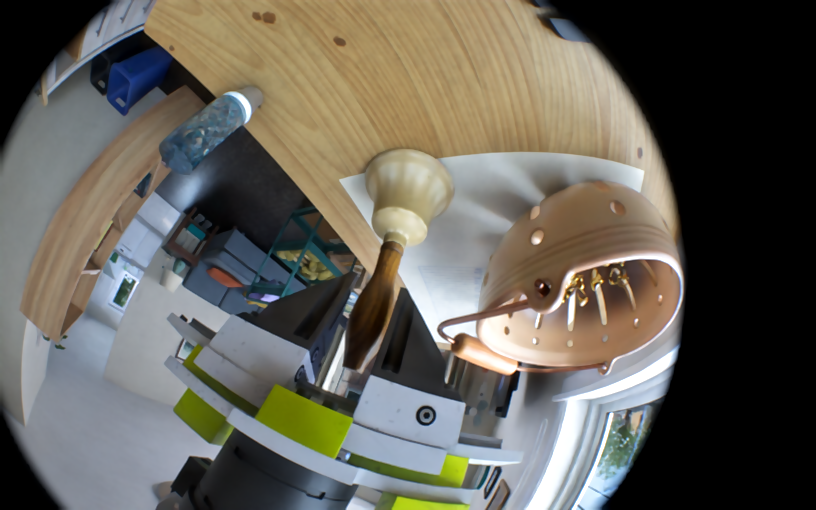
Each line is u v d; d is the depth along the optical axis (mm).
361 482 52
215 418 85
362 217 246
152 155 746
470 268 243
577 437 234
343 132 155
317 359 111
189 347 2546
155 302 2203
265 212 1811
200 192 1845
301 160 199
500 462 55
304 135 169
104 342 2394
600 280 106
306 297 115
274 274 2593
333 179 209
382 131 142
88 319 2546
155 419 1660
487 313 123
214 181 1616
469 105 94
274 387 67
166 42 73
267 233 2148
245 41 88
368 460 64
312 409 62
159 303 2246
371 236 271
